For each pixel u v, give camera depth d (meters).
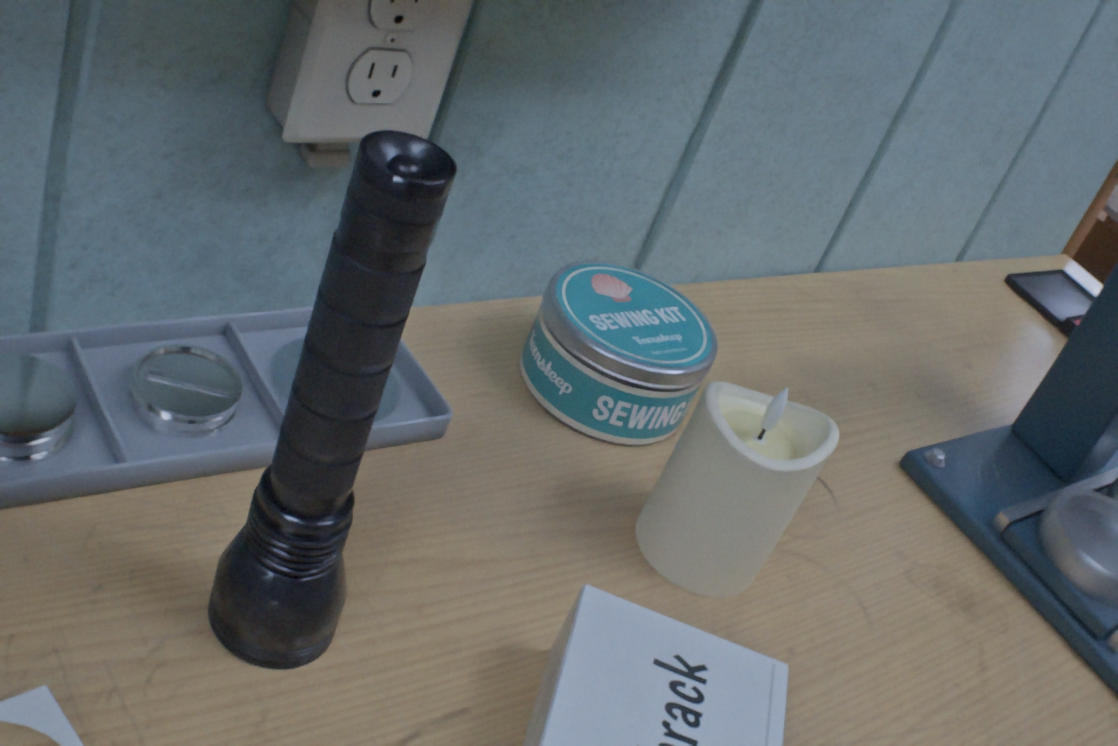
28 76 0.514
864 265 1.025
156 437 0.580
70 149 0.555
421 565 0.583
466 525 0.616
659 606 0.618
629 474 0.694
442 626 0.558
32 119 0.529
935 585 0.711
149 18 0.531
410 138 0.411
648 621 0.540
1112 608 0.709
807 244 0.955
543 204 0.760
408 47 0.578
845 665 0.630
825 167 0.901
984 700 0.645
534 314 0.789
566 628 0.538
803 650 0.629
